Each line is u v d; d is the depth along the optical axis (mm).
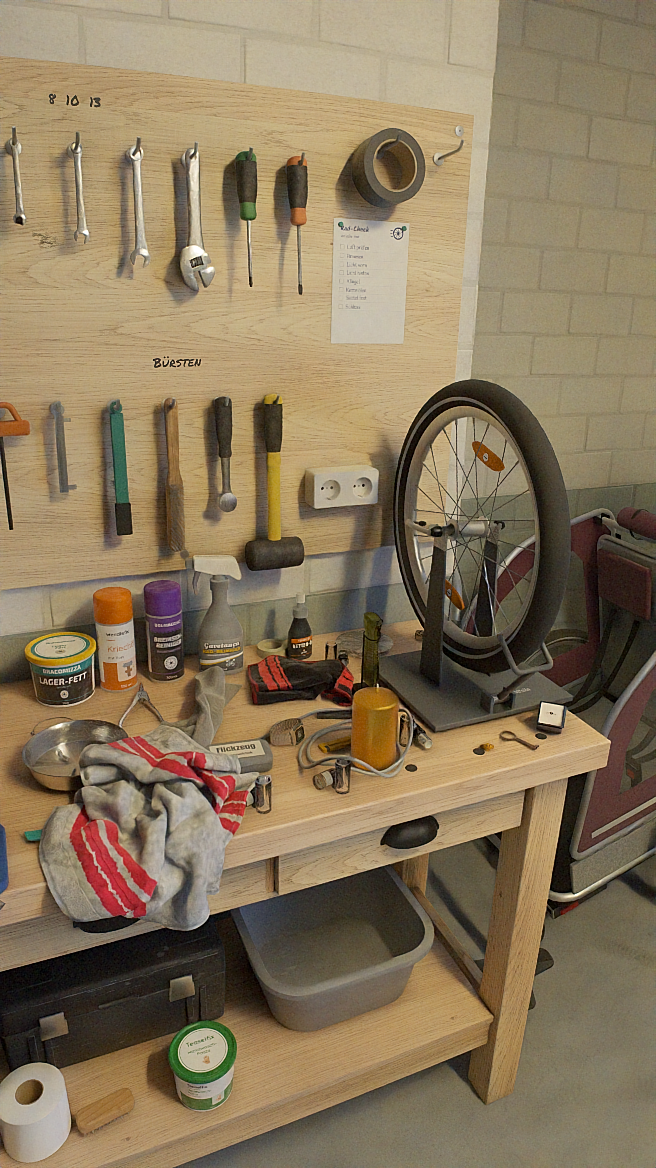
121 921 994
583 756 1209
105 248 1178
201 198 1210
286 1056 1366
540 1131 1478
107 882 897
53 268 1159
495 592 1347
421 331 1439
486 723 1269
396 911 1580
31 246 1137
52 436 1239
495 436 2304
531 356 2264
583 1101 1538
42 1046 1287
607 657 2515
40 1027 1267
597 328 2323
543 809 1282
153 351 1259
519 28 1919
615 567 2294
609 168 2158
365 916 1675
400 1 1245
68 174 1124
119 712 1272
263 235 1267
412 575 1481
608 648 2494
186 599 1451
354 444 1461
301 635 1453
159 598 1315
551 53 1978
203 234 1229
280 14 1182
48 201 1126
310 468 1440
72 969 1319
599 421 2444
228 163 1208
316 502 1418
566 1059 1629
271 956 1577
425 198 1356
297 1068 1344
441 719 1247
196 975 1369
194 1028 1315
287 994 1322
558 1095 1551
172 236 1211
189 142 1175
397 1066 1400
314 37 1214
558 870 2103
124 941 1383
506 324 2191
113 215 1167
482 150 1389
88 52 1097
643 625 2295
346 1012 1427
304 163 1212
